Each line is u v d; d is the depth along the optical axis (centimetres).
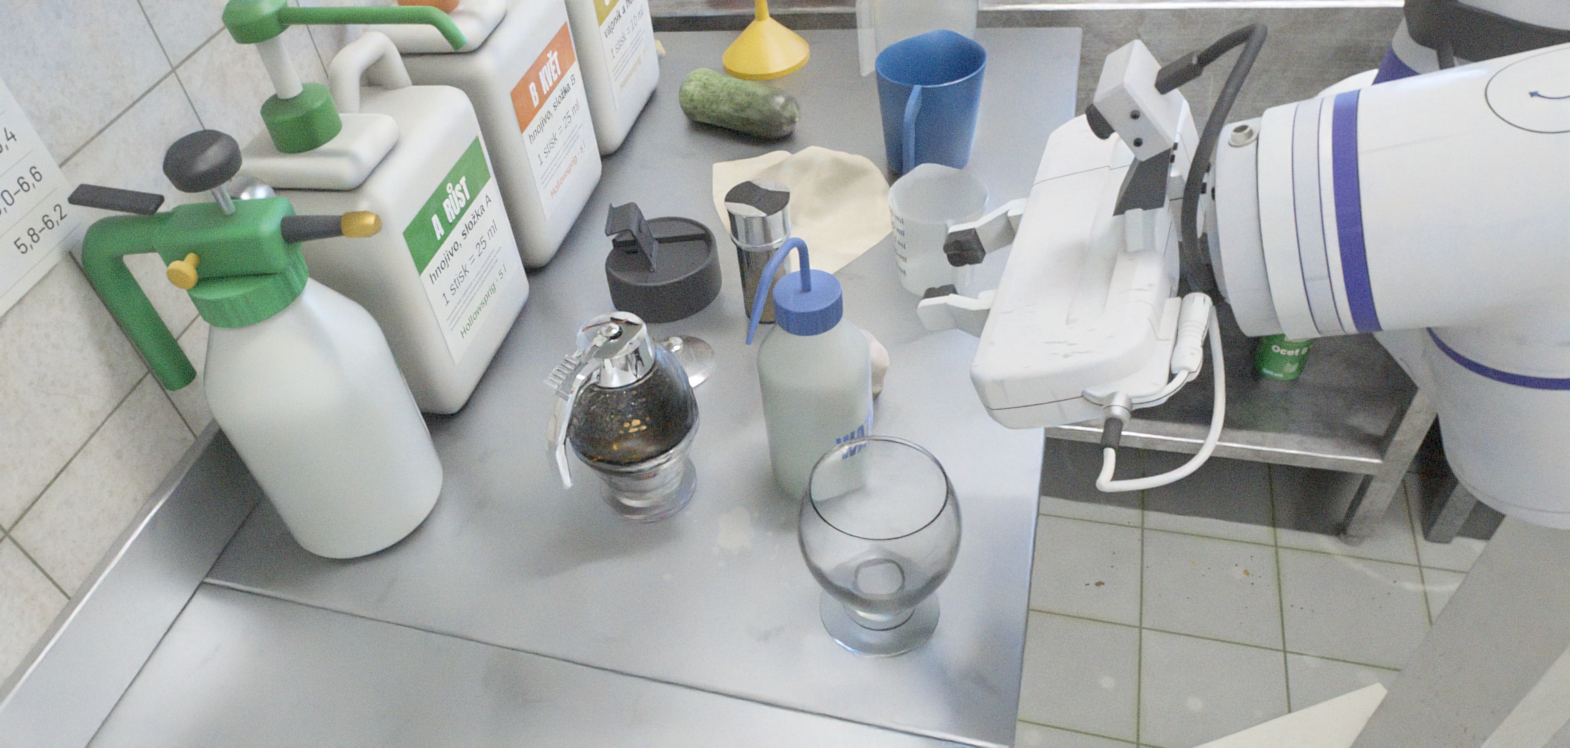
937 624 64.5
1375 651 149.7
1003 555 67.1
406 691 68.2
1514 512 47.7
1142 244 45.1
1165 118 41.9
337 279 76.3
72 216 65.1
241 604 76.0
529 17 87.6
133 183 69.7
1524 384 40.7
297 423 66.5
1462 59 45.6
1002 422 46.4
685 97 108.7
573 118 97.1
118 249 63.9
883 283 87.8
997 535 68.2
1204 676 152.0
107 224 63.6
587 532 74.8
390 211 71.8
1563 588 84.9
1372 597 155.6
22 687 64.3
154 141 70.9
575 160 98.7
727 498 74.6
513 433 83.3
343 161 69.1
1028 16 117.5
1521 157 35.0
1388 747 112.2
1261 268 41.2
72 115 64.5
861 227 93.0
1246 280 41.8
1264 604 158.1
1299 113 40.9
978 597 65.3
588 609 70.1
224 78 76.2
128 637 72.0
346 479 70.9
